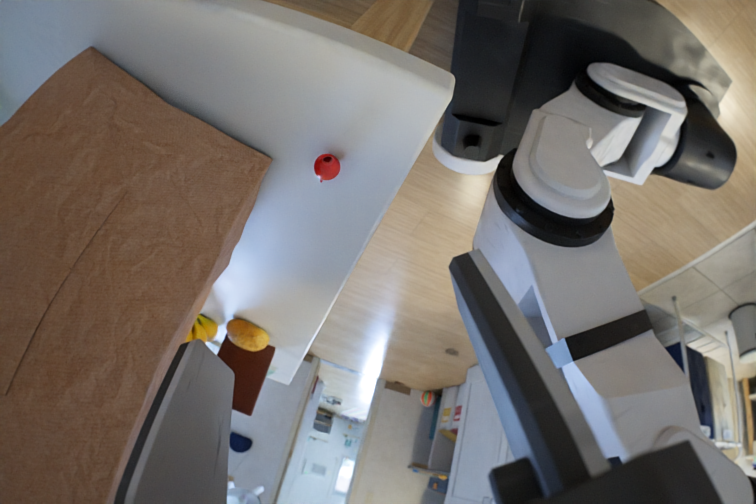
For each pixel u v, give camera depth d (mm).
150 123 163
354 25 214
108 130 144
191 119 179
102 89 149
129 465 55
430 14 719
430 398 3492
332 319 2483
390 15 242
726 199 828
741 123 620
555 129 351
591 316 270
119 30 141
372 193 213
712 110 504
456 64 640
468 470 2032
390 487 3090
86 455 93
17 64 165
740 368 1734
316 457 7432
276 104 172
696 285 1205
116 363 116
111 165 141
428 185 1197
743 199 795
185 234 155
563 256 307
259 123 185
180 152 169
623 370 226
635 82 453
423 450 3392
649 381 212
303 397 3285
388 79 147
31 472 75
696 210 914
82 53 143
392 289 1881
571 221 305
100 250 128
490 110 703
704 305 1295
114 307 124
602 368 230
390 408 3525
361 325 2437
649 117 514
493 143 759
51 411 91
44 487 76
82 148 133
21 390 86
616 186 965
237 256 333
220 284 414
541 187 308
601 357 240
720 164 451
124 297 128
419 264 1617
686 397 197
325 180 193
